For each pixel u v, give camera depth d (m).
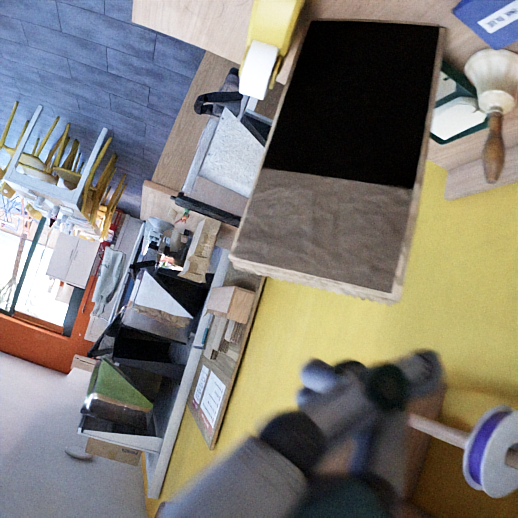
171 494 1.816
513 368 0.450
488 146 0.382
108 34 1.909
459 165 0.656
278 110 0.411
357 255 0.343
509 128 0.507
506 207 0.549
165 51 1.972
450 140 0.564
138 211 6.369
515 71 0.378
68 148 4.083
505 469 0.312
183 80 2.225
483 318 0.529
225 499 0.089
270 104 1.596
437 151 0.639
